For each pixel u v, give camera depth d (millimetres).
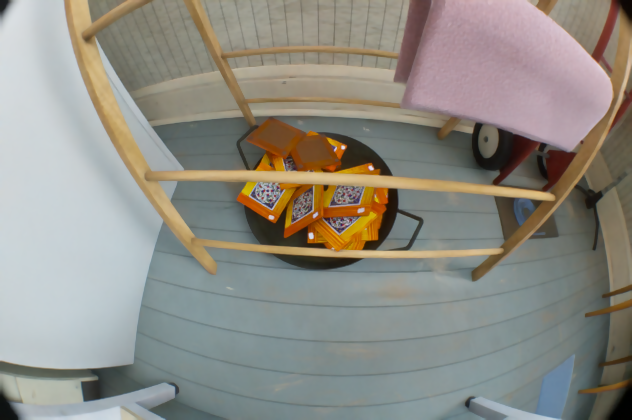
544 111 143
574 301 390
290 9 433
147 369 389
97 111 170
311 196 503
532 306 426
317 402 380
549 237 512
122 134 213
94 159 312
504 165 555
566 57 80
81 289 275
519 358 362
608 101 75
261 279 513
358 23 459
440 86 159
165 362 406
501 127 183
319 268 491
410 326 452
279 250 399
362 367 417
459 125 705
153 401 271
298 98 578
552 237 512
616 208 381
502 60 117
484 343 407
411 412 350
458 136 705
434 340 431
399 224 566
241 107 601
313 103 707
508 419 169
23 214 143
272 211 550
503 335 407
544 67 101
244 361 425
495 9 83
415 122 720
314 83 634
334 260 527
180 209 599
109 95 175
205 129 737
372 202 418
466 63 132
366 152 642
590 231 499
